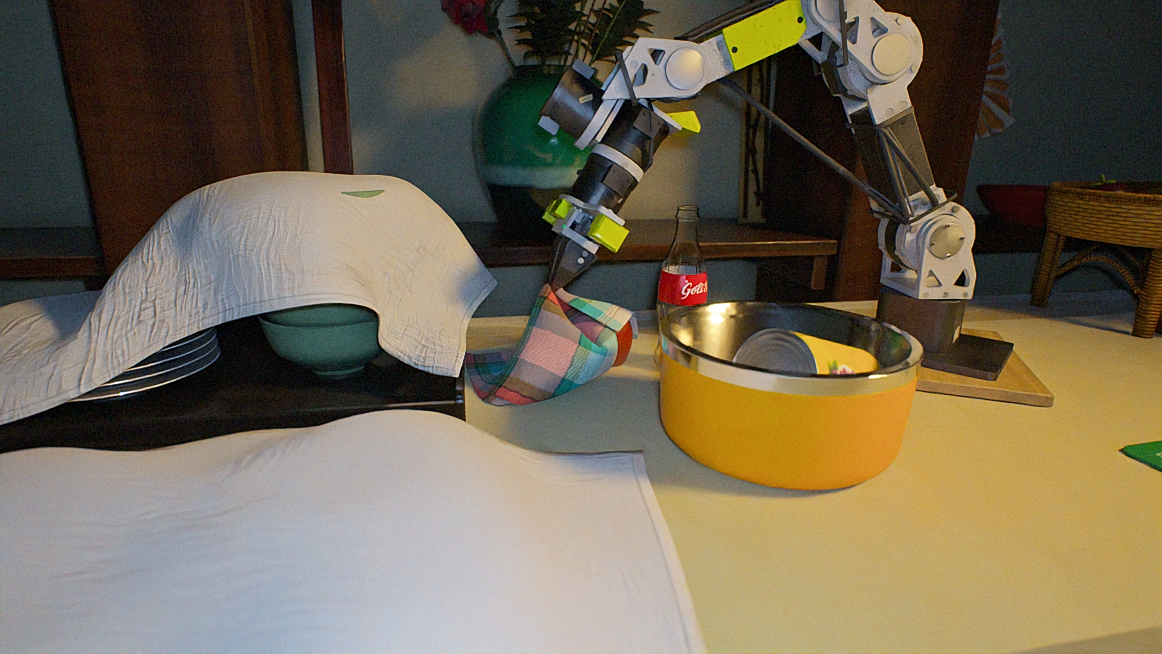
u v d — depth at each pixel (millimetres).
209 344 651
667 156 1218
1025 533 430
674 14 1147
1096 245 983
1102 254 1498
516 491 406
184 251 542
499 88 936
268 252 526
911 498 468
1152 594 375
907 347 504
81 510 350
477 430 493
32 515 346
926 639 339
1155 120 1422
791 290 1193
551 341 623
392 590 277
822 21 603
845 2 599
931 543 418
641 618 341
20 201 1021
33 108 990
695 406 481
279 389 619
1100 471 510
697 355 468
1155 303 830
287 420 523
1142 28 1350
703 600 364
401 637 254
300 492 348
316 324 604
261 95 812
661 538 408
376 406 536
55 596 305
